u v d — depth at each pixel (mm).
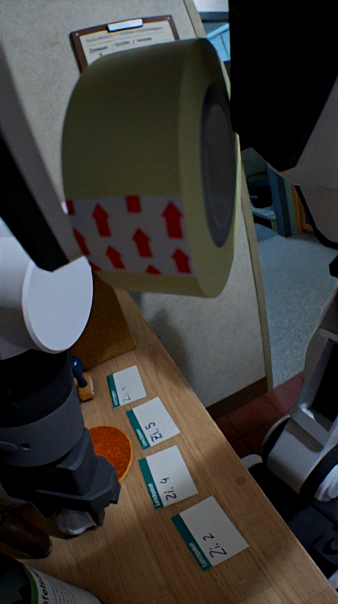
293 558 219
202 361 1244
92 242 52
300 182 392
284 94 50
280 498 847
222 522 276
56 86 696
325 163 333
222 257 70
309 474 515
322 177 353
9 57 607
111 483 257
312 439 532
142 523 297
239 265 1123
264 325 1276
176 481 333
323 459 514
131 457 375
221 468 334
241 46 51
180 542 268
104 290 501
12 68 626
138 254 51
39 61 644
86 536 292
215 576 226
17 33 577
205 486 320
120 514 311
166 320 1113
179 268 52
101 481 257
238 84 60
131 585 233
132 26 655
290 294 2061
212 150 74
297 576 201
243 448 1254
